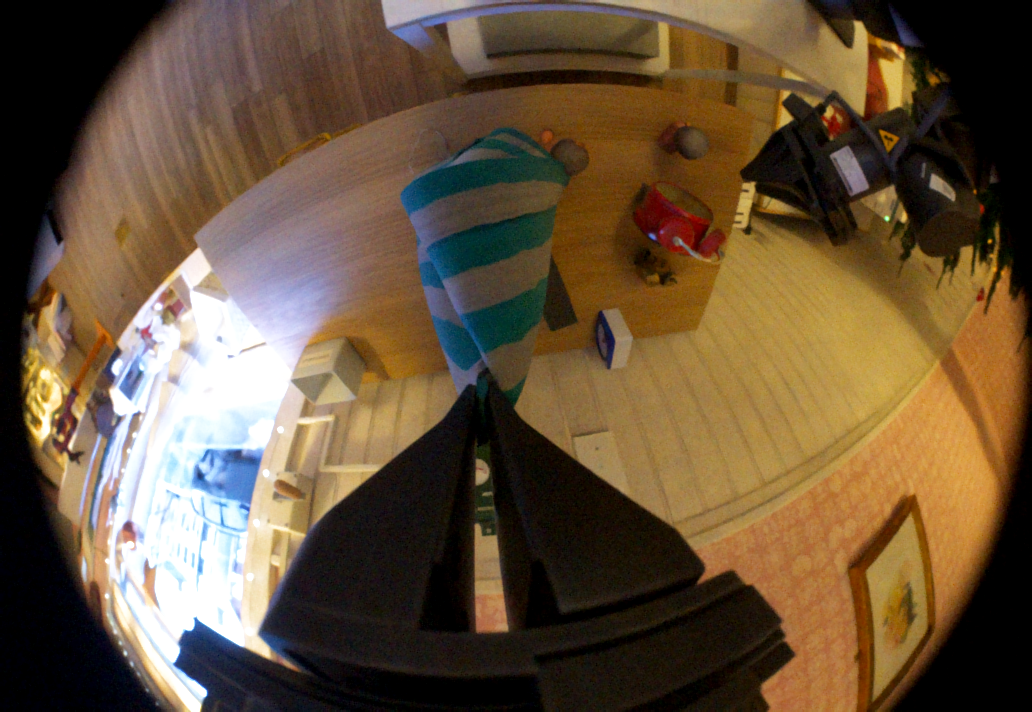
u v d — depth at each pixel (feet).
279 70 1.456
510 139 0.546
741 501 1.158
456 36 1.664
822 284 2.276
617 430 1.586
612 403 1.705
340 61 1.743
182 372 1.593
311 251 1.112
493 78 2.399
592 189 1.119
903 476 0.762
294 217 0.959
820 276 2.387
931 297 1.588
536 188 0.358
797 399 1.478
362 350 1.665
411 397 1.896
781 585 0.801
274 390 2.658
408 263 1.284
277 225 0.955
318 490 1.464
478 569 1.146
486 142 0.532
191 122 1.171
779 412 1.454
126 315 2.532
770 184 0.583
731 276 2.432
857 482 0.961
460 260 0.296
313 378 1.612
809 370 1.601
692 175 1.060
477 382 0.304
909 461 0.790
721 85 2.288
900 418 1.045
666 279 1.283
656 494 1.312
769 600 0.774
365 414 1.836
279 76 1.525
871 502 0.821
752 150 2.634
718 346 1.884
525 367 0.338
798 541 0.920
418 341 1.679
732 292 2.269
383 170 0.928
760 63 1.566
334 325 1.479
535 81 2.477
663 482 1.346
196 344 1.827
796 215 2.964
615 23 1.450
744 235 3.001
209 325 1.766
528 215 0.341
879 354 1.502
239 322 1.958
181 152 1.397
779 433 1.364
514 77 2.416
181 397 1.550
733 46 1.716
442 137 0.876
